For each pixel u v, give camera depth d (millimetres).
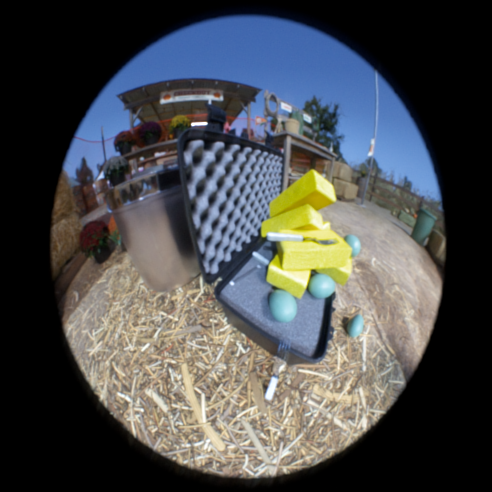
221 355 269
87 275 365
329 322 197
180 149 133
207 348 280
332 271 274
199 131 143
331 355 240
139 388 136
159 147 917
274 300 224
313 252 236
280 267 272
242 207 324
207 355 264
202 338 301
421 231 735
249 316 245
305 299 272
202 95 1770
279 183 495
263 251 430
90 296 276
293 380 210
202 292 436
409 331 160
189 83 1424
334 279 274
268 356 269
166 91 1322
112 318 258
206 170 197
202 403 163
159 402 132
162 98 1378
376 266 517
